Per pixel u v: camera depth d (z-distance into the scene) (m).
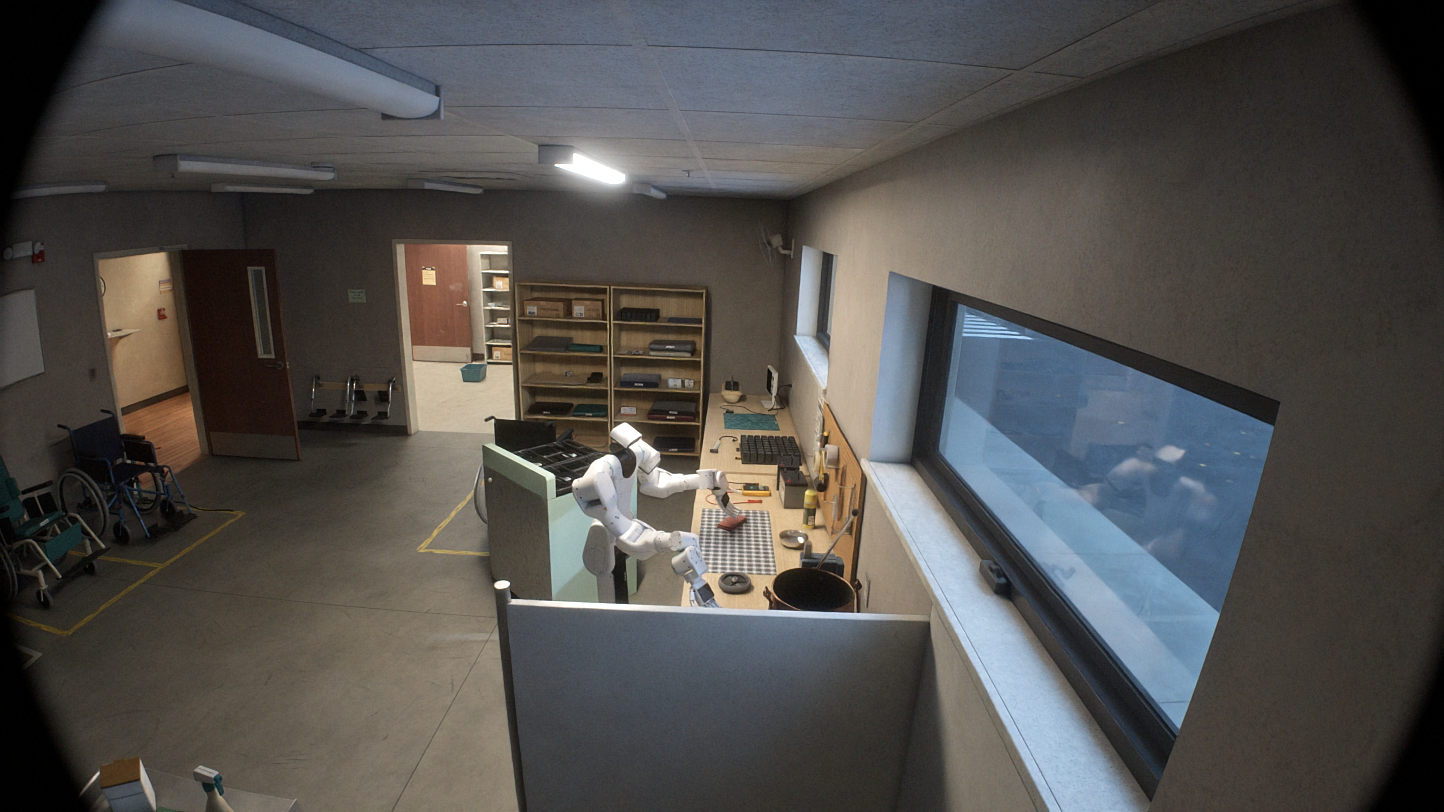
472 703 3.321
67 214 4.411
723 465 4.319
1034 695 1.263
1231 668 0.663
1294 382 0.602
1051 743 1.134
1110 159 0.951
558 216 6.698
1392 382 0.484
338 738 2.986
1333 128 0.538
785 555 3.174
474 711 3.266
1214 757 0.670
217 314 5.960
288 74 0.849
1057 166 1.122
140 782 1.487
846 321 3.159
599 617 1.721
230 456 6.401
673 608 1.733
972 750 1.373
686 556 2.433
